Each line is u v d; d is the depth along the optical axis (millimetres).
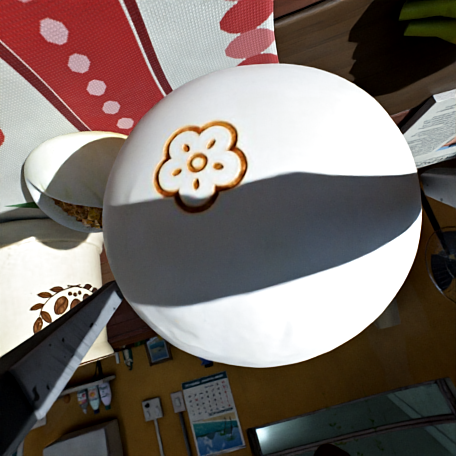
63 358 75
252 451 1911
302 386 1926
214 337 80
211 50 191
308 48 213
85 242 369
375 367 1885
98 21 155
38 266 321
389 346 1898
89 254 373
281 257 71
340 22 200
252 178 74
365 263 73
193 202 77
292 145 75
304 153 75
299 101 81
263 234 72
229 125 81
